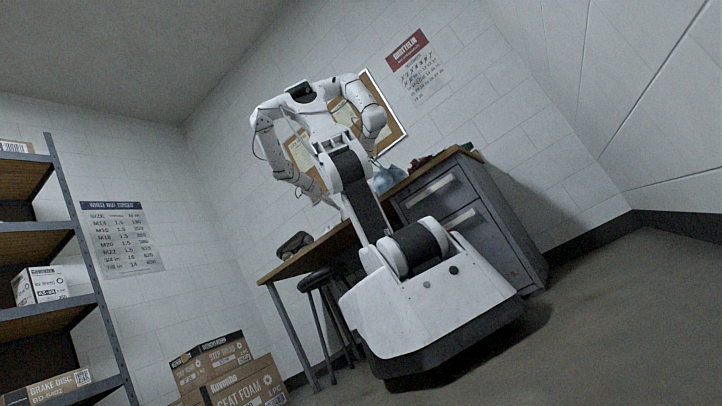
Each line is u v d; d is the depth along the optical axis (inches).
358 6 106.71
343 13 109.17
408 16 99.43
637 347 26.17
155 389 90.06
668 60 24.33
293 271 97.63
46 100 108.68
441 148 95.70
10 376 71.34
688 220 43.42
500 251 66.07
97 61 105.41
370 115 65.15
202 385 84.42
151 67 115.61
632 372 23.27
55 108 109.55
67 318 77.45
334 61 110.96
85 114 116.34
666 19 21.53
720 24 17.66
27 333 74.38
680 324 26.18
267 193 124.65
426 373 50.37
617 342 28.66
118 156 117.39
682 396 18.61
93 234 98.31
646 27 24.22
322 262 106.23
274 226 123.41
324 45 112.59
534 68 77.10
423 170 71.44
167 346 97.67
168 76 121.73
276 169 73.08
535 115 85.00
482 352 46.03
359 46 106.78
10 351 73.23
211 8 107.51
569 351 31.88
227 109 133.15
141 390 87.66
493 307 43.49
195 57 120.10
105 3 92.75
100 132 117.03
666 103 28.86
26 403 59.17
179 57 117.21
